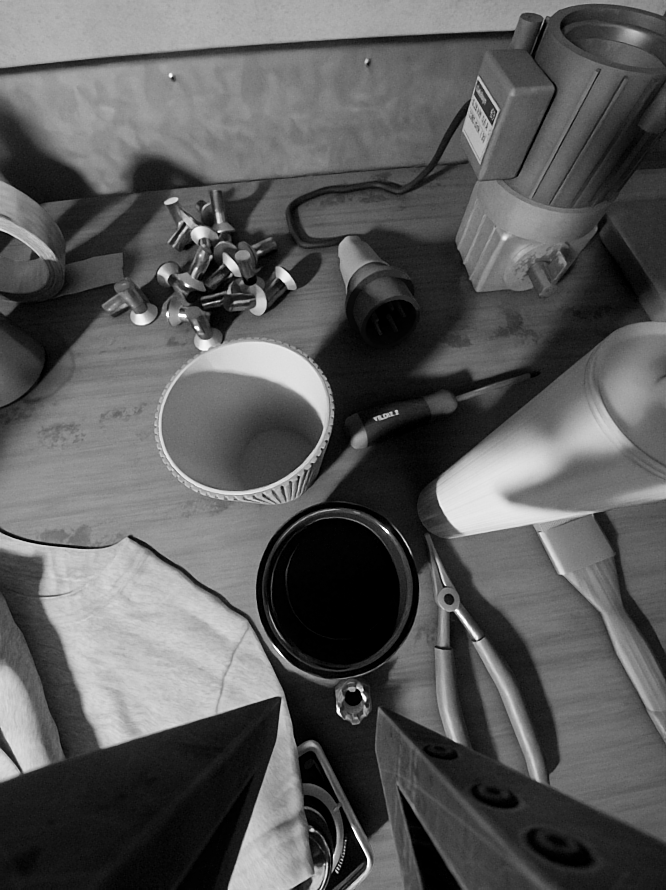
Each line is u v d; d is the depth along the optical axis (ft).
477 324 1.108
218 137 1.415
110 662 0.742
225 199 1.347
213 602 0.789
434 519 0.759
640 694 0.712
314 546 0.845
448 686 0.693
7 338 0.915
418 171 1.417
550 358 1.058
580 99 0.662
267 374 0.730
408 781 0.189
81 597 0.791
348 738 0.699
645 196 1.340
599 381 0.276
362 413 0.880
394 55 1.247
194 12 0.951
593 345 1.078
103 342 1.081
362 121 1.433
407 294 0.887
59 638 0.759
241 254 1.047
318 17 0.996
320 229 1.279
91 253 1.234
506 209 0.909
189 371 0.625
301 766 0.635
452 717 0.672
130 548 0.834
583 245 1.009
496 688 0.732
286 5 0.965
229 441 0.842
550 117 0.726
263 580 0.579
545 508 0.397
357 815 0.652
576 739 0.697
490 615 0.786
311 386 0.675
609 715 0.712
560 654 0.756
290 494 0.714
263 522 0.867
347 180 1.393
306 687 0.733
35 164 1.402
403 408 0.886
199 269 1.079
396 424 0.871
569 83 0.667
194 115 1.333
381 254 1.229
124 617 0.776
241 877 0.568
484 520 0.553
